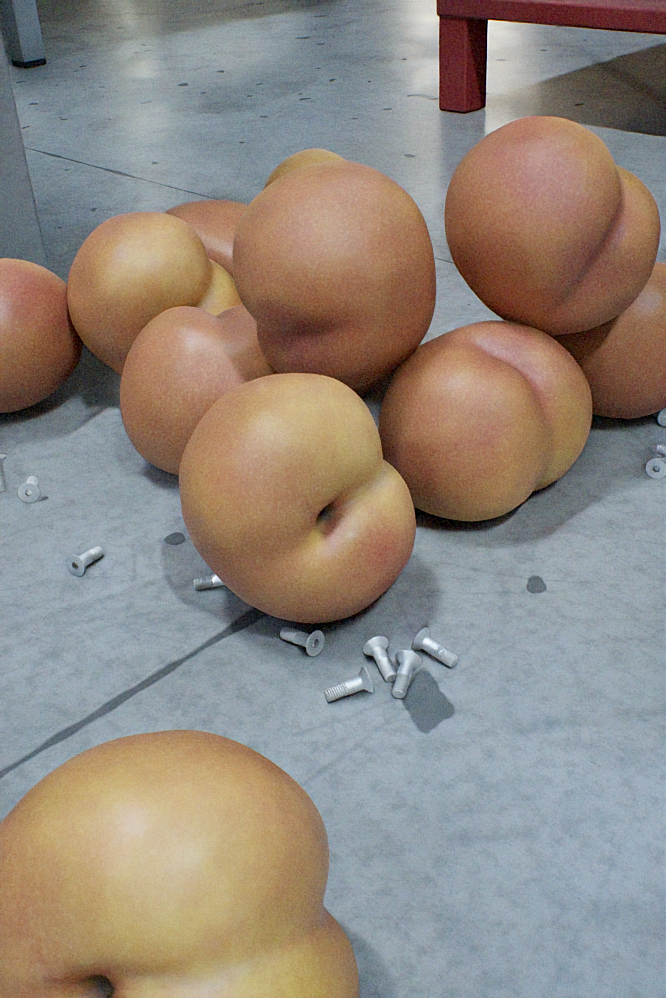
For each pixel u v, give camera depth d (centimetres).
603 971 27.2
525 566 42.1
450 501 42.6
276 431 34.9
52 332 51.9
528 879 29.7
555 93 114.0
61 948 20.8
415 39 147.4
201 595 41.6
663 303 46.5
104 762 22.3
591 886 29.4
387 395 44.0
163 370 45.4
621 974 27.1
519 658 37.5
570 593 40.5
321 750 34.2
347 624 39.6
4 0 140.7
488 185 41.1
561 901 29.0
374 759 33.8
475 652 37.9
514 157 40.7
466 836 31.0
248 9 181.7
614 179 40.6
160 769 21.9
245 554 35.7
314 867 22.6
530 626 39.0
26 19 141.6
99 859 20.7
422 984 27.1
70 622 40.6
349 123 107.3
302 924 22.2
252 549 35.5
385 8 174.3
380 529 36.5
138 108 118.6
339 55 140.0
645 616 39.1
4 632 40.3
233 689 36.9
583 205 39.9
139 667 38.2
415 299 40.9
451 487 42.0
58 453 52.0
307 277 39.1
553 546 43.2
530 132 41.1
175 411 45.2
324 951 22.4
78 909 20.6
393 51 140.4
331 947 22.7
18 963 21.1
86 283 50.1
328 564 36.0
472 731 34.6
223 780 21.9
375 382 53.5
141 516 46.7
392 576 37.4
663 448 47.4
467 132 101.6
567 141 40.3
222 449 35.3
